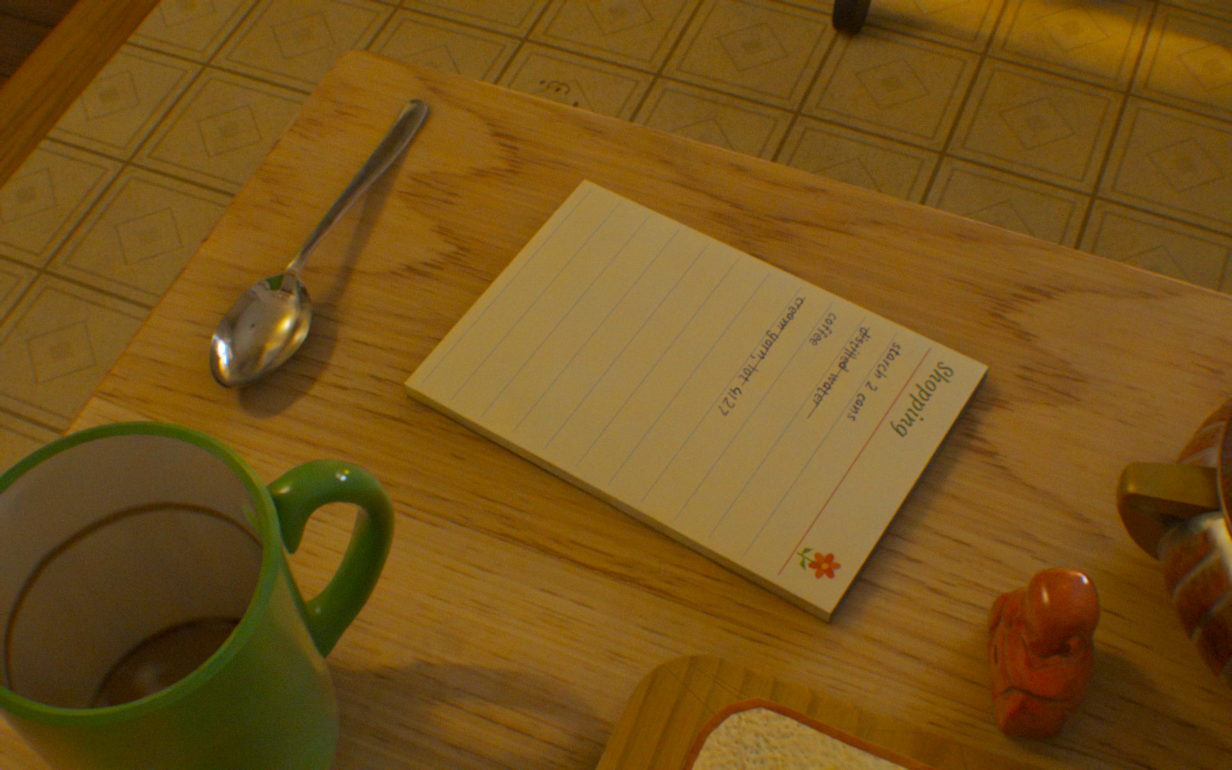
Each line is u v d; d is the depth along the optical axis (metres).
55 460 0.392
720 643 0.461
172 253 1.557
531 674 0.457
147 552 0.432
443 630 0.466
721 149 0.572
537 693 0.454
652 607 0.468
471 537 0.484
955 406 0.496
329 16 1.746
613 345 0.515
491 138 0.579
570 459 0.491
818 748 0.394
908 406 0.497
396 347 0.526
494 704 0.452
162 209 1.591
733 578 0.473
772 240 0.547
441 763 0.443
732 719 0.400
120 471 0.404
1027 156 1.588
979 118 1.620
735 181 0.563
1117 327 0.520
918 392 0.500
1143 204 1.547
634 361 0.511
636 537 0.482
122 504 0.414
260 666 0.371
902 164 1.587
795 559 0.468
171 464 0.402
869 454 0.488
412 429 0.507
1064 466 0.490
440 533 0.485
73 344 1.497
